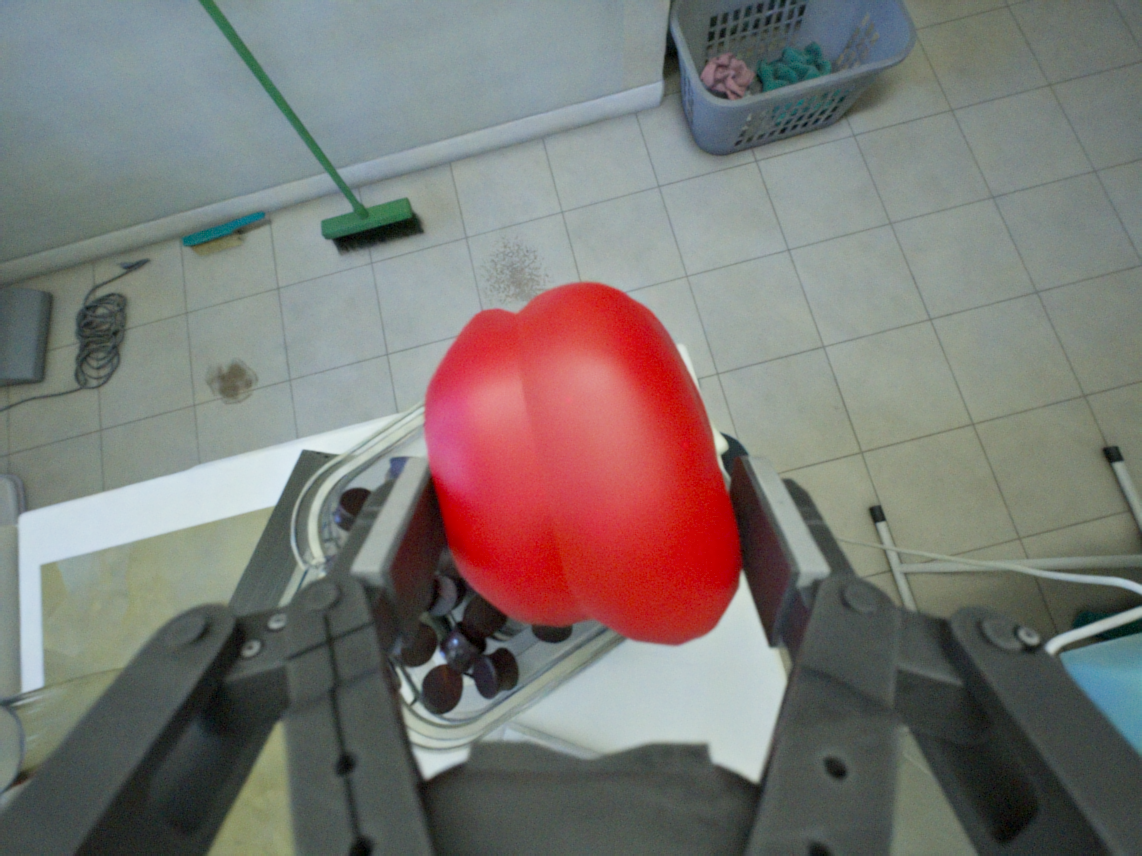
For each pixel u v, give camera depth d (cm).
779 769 5.5
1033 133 145.2
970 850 77.3
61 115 114.3
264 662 7.7
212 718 7.7
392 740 5.8
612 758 6.2
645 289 144.9
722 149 147.3
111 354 151.8
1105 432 128.4
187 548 46.5
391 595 9.1
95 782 5.8
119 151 126.8
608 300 11.0
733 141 143.5
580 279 146.9
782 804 5.2
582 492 9.8
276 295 153.3
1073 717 6.3
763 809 5.1
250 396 147.6
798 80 150.7
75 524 47.8
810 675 6.4
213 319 153.3
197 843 6.9
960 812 7.3
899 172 146.0
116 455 147.2
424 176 157.3
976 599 123.3
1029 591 122.8
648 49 136.2
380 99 131.1
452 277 150.0
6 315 150.7
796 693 6.2
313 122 132.9
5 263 152.8
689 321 142.1
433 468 11.1
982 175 144.0
